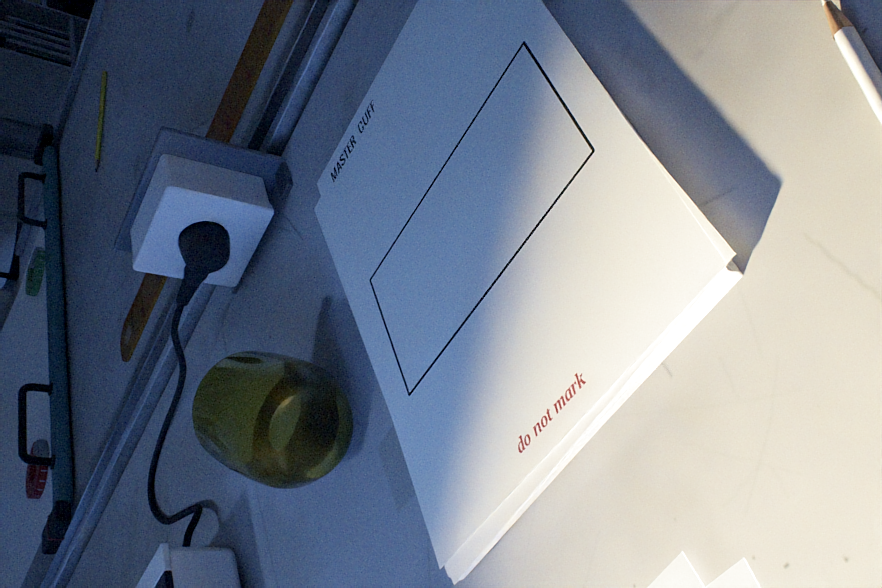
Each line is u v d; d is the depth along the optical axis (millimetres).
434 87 525
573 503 400
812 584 302
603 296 383
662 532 357
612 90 421
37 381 1418
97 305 1175
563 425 391
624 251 377
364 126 591
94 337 1162
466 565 435
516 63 461
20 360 1568
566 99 424
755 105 352
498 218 454
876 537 286
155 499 867
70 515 1067
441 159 507
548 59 440
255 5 848
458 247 479
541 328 413
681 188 376
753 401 332
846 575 293
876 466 290
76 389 1199
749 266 342
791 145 335
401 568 504
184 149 691
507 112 461
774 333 329
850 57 313
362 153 588
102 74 1336
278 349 686
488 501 426
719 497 337
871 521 289
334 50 685
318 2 701
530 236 430
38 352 1447
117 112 1251
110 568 952
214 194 680
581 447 395
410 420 492
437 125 516
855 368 301
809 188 326
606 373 375
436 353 481
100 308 1160
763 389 329
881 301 297
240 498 701
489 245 456
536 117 441
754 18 359
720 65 369
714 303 351
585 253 397
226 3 922
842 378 304
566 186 414
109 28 1382
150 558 853
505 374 430
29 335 1534
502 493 418
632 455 376
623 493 377
